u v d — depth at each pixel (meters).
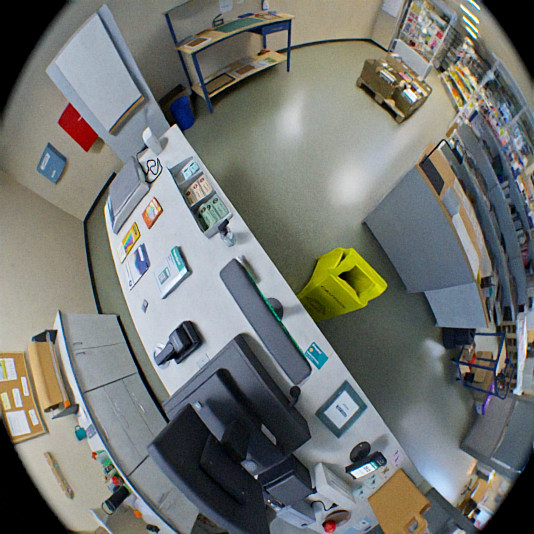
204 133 1.842
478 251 0.641
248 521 0.157
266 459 0.396
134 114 1.036
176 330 0.511
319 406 0.558
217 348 0.600
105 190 1.787
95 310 1.386
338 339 1.448
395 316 1.461
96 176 1.503
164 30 0.852
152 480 0.608
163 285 0.609
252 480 0.307
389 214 1.198
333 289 0.820
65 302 0.911
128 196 0.623
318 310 1.176
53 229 0.914
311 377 0.579
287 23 1.263
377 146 1.789
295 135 1.798
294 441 0.446
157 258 0.658
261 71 2.076
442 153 1.672
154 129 1.354
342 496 0.362
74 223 1.405
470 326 0.870
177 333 0.508
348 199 1.658
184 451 0.212
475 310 0.777
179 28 0.960
